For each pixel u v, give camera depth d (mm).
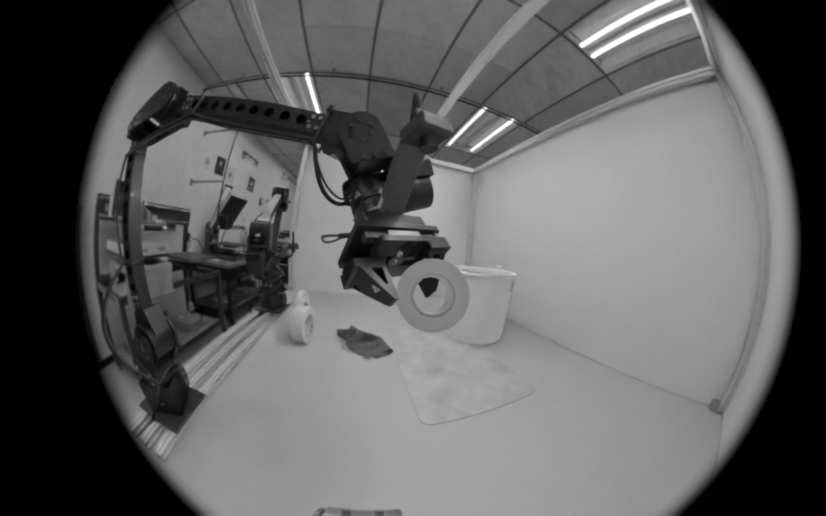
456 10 759
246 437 138
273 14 468
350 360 527
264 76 1105
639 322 410
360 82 1569
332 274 1214
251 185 2588
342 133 210
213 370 237
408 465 208
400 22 876
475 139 2902
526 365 570
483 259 1362
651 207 406
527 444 249
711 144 157
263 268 509
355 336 618
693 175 246
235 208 1751
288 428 213
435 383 474
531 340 768
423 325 184
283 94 549
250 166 2416
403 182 201
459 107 2004
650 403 228
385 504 120
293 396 306
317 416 276
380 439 261
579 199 695
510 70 1306
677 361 241
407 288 190
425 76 1521
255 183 2716
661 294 355
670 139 298
